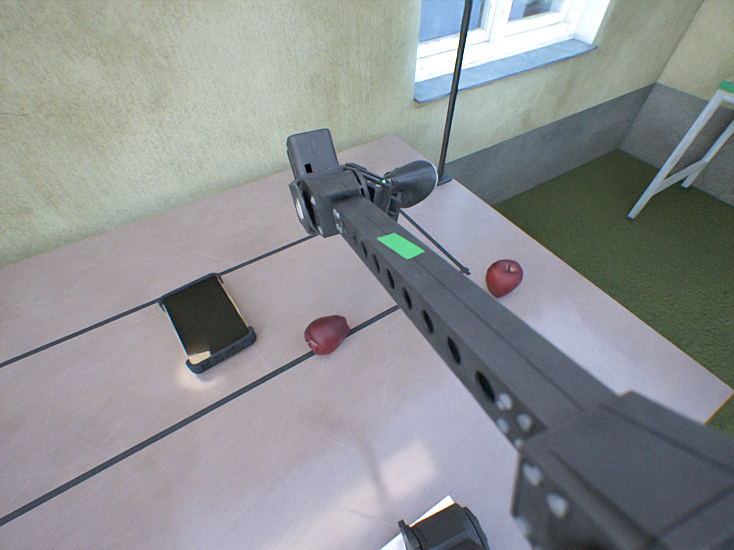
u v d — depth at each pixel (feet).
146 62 2.975
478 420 2.177
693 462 0.311
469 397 2.269
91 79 2.863
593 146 8.257
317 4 3.356
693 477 0.299
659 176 6.499
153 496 1.937
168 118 3.331
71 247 3.167
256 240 3.201
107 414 2.222
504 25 5.097
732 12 6.436
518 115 6.044
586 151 8.237
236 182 4.124
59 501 1.926
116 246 3.169
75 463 2.045
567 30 5.828
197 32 3.021
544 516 0.375
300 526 1.845
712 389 2.287
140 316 2.689
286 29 3.358
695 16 6.863
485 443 2.093
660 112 7.960
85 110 2.972
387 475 1.991
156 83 3.106
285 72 3.608
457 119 5.341
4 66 2.568
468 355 0.549
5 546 1.803
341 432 2.140
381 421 2.179
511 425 0.488
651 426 0.357
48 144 2.992
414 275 0.723
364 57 3.941
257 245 3.160
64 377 2.382
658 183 6.536
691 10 6.692
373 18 3.713
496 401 0.508
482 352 0.520
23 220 3.259
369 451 2.071
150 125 3.292
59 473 2.013
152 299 2.790
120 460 2.053
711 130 7.344
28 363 2.450
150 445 2.104
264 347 2.511
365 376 2.366
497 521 1.850
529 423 0.437
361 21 3.670
